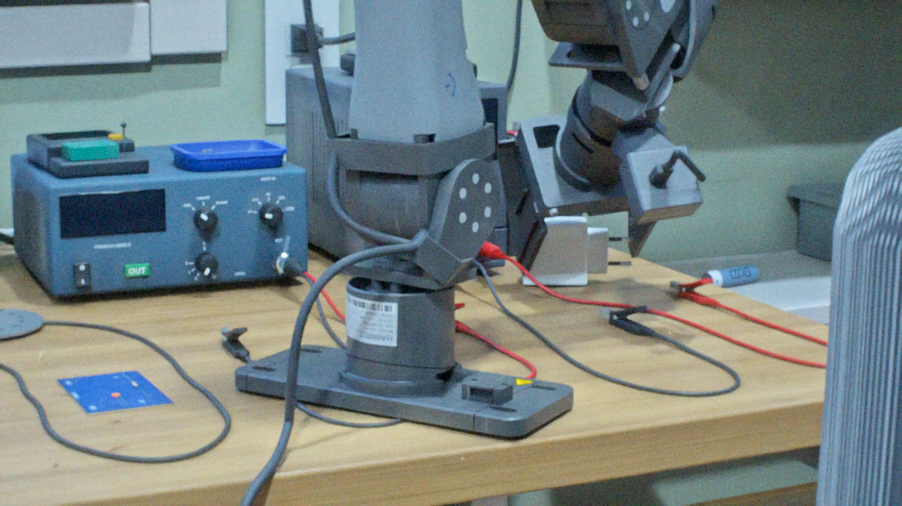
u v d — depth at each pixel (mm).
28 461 789
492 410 840
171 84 1399
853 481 300
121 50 1359
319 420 864
